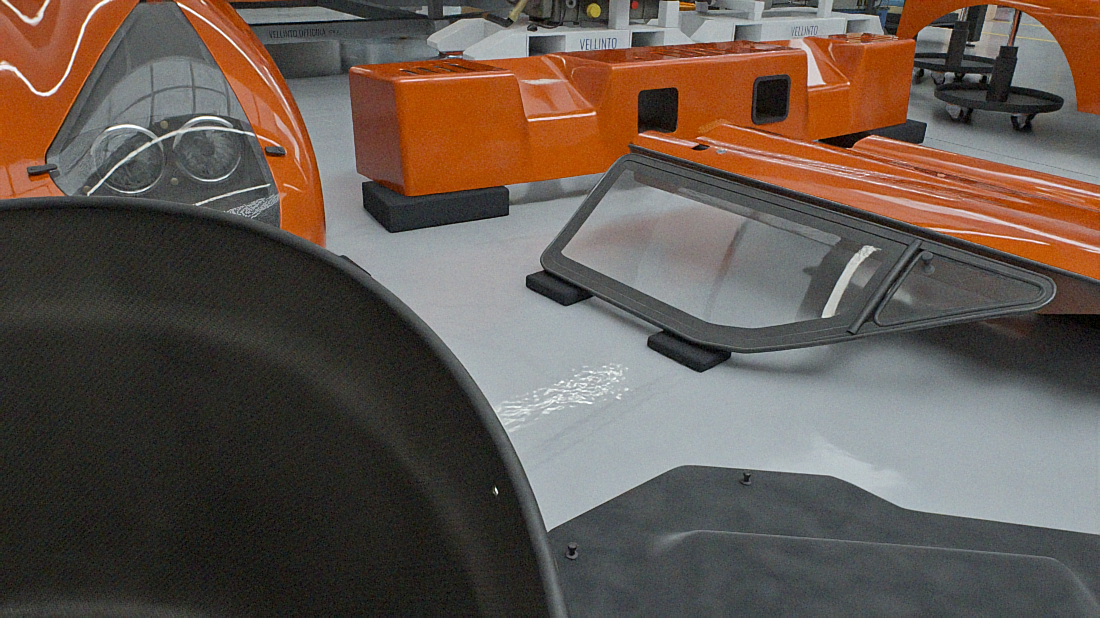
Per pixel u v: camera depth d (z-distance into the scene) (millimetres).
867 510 1012
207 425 732
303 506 713
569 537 957
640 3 3094
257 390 688
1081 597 815
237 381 696
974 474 1095
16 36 1332
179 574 823
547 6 2944
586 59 2111
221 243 673
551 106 2041
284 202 1231
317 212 1286
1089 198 1679
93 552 823
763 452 1129
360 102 1945
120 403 748
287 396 671
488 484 510
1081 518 1019
